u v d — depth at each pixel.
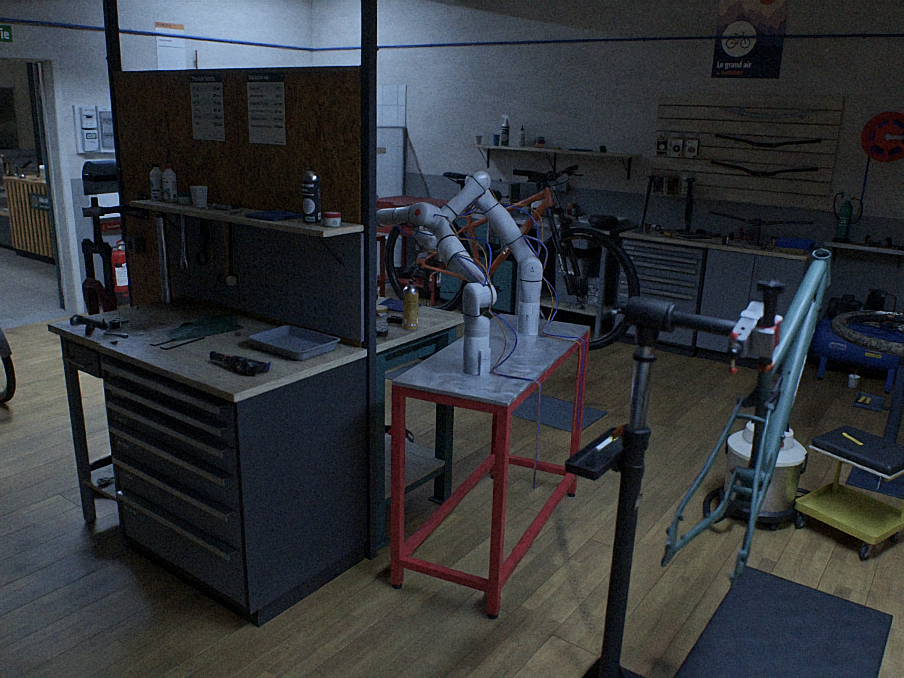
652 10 5.856
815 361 5.697
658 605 2.824
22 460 3.802
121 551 3.059
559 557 3.120
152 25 6.505
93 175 3.463
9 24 5.571
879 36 4.984
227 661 2.469
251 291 3.108
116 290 6.597
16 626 2.588
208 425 2.413
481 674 2.451
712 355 5.717
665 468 3.939
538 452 4.087
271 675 2.415
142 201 3.173
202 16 6.883
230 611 2.719
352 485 2.898
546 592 2.887
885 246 5.188
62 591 2.789
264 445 2.482
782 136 5.499
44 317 6.338
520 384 2.644
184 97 3.126
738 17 5.497
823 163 5.365
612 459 2.128
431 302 7.064
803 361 2.202
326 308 2.866
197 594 2.807
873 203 5.246
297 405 2.572
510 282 6.474
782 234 5.653
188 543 2.716
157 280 3.531
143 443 2.683
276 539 2.613
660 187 6.037
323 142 2.715
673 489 3.718
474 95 6.973
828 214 5.435
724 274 5.462
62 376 4.989
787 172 5.468
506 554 3.132
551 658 2.532
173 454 2.593
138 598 2.769
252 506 2.490
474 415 4.560
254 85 2.861
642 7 5.896
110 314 3.165
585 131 6.408
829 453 3.223
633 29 5.976
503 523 2.625
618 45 6.077
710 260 5.500
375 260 2.741
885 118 5.035
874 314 3.921
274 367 2.582
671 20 5.788
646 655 2.556
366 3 2.474
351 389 2.786
